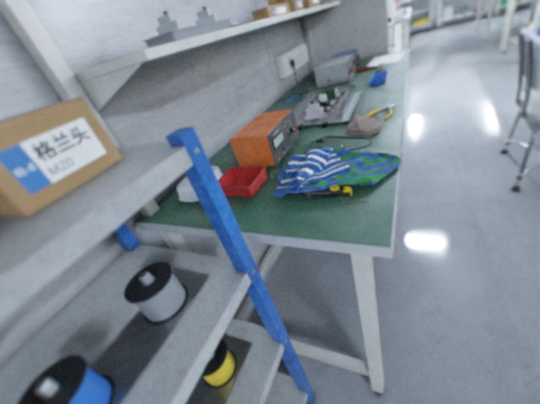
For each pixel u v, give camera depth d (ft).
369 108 3.689
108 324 1.889
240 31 2.641
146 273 1.724
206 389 2.339
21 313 1.954
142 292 1.682
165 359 1.559
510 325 3.515
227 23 2.837
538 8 9.555
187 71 3.344
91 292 2.224
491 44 15.179
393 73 4.883
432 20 24.841
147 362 1.561
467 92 10.331
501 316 3.630
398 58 5.787
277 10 4.022
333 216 1.984
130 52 2.668
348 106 3.772
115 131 2.548
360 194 2.122
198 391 2.342
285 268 5.320
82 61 2.283
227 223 1.726
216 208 1.628
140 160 1.395
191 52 3.399
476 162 6.568
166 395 1.391
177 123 3.217
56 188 1.212
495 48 14.312
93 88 2.092
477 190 5.753
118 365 1.593
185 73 3.316
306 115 3.769
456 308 3.864
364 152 2.393
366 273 1.979
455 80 11.790
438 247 4.806
